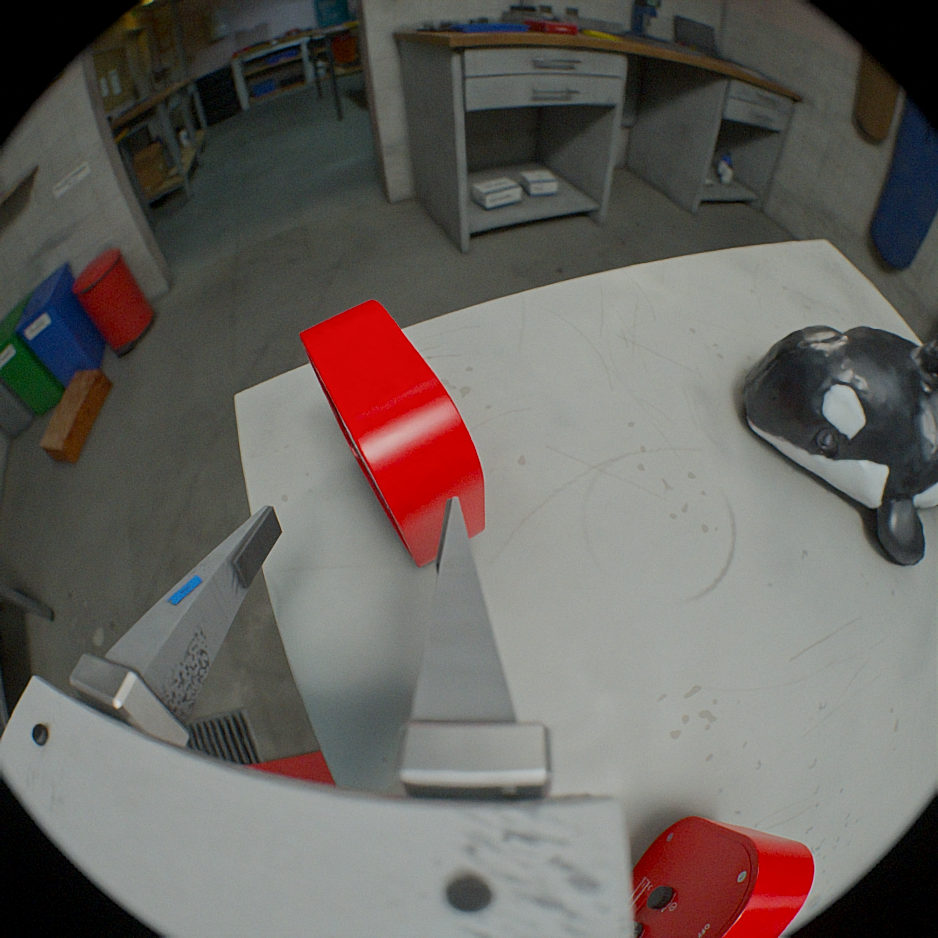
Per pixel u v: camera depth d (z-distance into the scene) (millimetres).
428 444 158
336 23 3199
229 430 1224
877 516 239
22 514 1080
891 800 120
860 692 178
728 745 180
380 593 234
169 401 1299
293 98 3657
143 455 1192
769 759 171
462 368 309
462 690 76
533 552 243
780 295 360
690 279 363
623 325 330
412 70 1187
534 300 344
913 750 137
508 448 277
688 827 138
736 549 238
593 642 217
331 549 247
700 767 176
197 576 112
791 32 855
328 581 237
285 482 269
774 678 196
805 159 1426
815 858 119
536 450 275
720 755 178
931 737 135
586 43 910
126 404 1309
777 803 154
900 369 194
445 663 82
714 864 98
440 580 107
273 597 232
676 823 150
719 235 1731
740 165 1840
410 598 232
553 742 192
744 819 153
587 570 237
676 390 297
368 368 167
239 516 1084
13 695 706
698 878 99
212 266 1703
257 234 1807
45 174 772
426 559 208
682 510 252
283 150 2482
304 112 3110
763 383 254
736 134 1719
